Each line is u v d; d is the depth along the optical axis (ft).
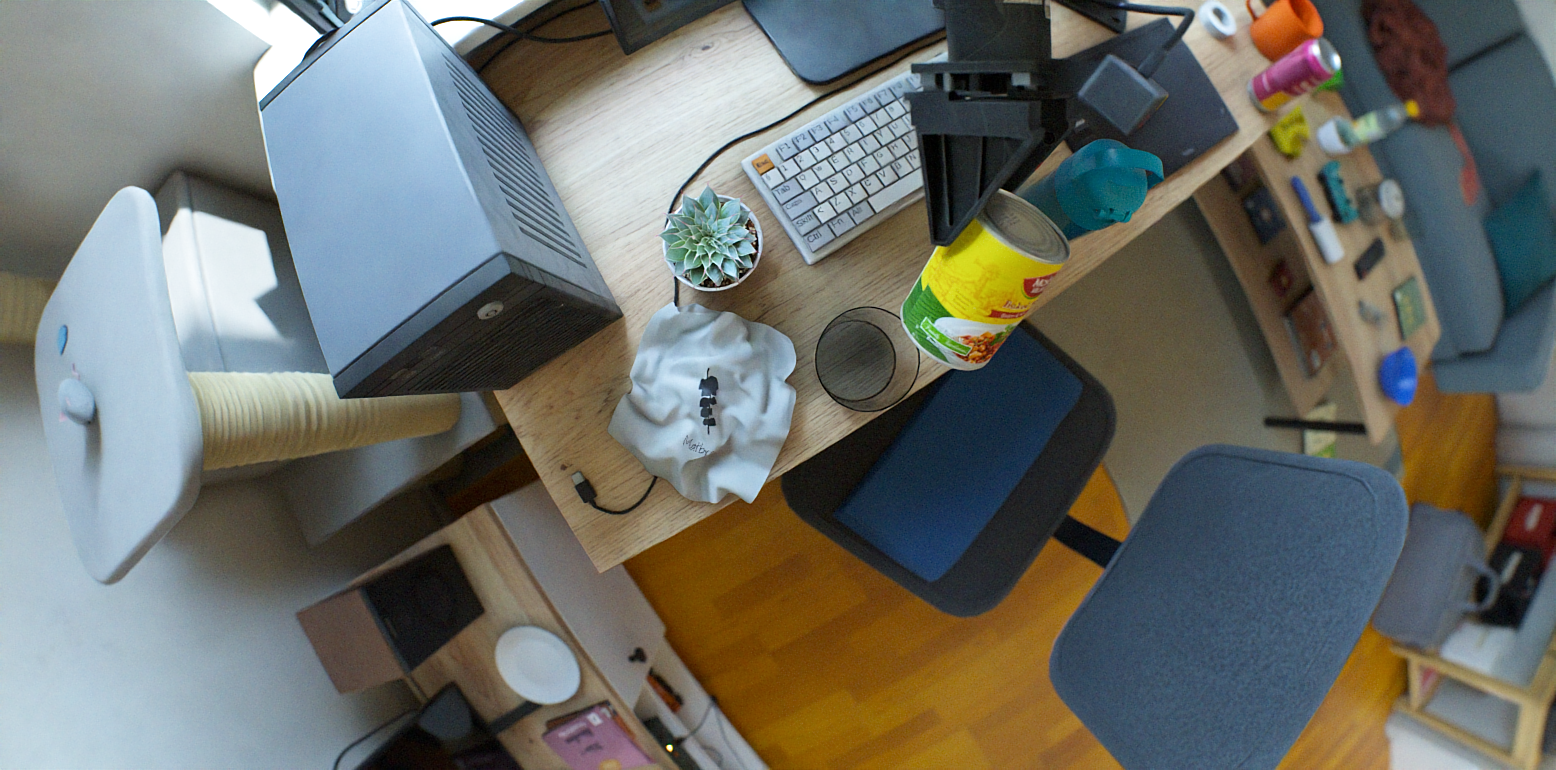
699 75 1.832
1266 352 4.090
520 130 1.693
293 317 1.957
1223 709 1.077
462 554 2.480
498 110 1.504
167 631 1.290
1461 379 3.101
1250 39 1.865
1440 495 3.887
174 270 1.411
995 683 3.876
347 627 1.710
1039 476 2.546
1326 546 1.099
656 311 1.759
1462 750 2.175
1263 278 3.661
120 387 0.788
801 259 1.771
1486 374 2.748
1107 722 1.462
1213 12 1.860
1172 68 1.808
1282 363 3.594
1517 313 2.576
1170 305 4.138
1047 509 2.546
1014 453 2.517
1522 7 1.814
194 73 1.267
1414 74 2.676
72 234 1.216
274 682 1.681
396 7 0.985
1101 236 1.775
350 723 1.937
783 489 2.619
